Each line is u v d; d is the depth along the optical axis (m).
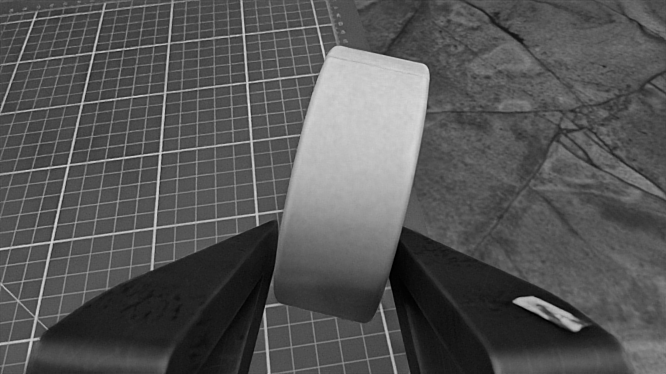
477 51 0.337
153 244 0.249
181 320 0.079
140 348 0.071
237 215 0.258
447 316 0.090
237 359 0.112
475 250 0.245
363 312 0.121
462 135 0.291
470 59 0.332
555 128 0.292
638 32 0.345
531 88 0.313
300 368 0.210
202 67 0.331
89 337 0.073
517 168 0.275
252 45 0.343
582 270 0.236
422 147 0.286
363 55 0.124
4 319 0.227
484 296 0.089
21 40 0.356
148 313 0.081
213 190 0.268
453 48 0.339
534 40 0.342
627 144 0.283
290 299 0.125
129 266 0.242
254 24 0.358
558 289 0.231
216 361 0.111
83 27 0.363
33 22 0.369
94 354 0.070
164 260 0.243
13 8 0.382
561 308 0.084
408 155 0.108
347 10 0.365
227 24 0.359
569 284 0.232
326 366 0.210
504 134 0.290
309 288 0.118
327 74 0.116
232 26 0.357
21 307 0.230
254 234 0.128
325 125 0.109
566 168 0.274
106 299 0.085
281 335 0.219
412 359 0.117
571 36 0.344
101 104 0.312
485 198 0.263
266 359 0.213
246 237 0.125
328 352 0.214
